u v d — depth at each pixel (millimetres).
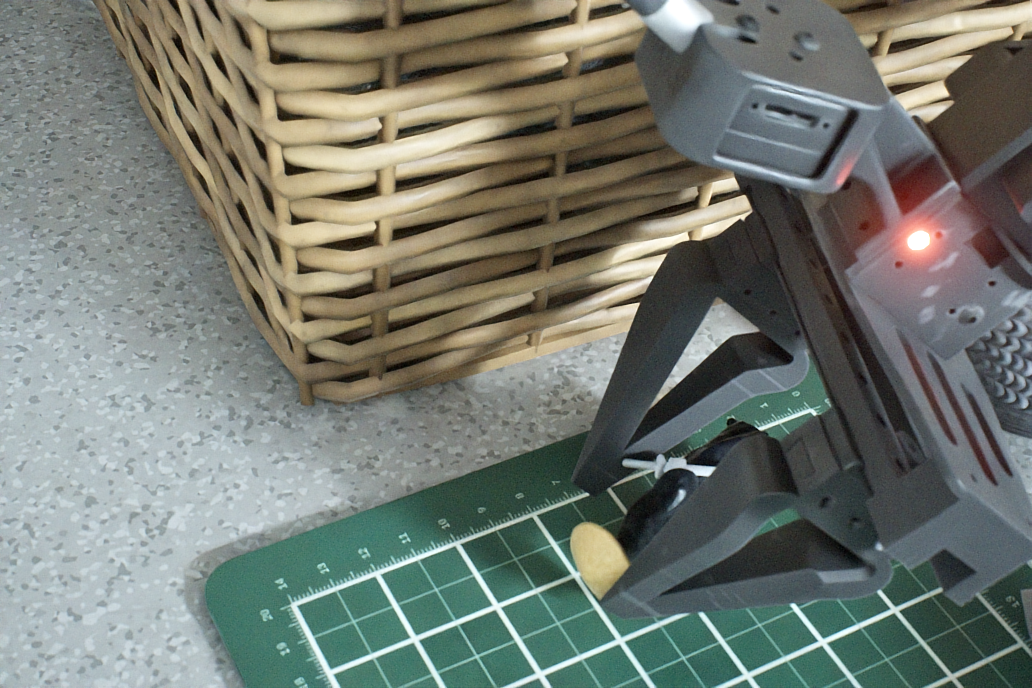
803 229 472
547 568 486
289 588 475
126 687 450
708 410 491
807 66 371
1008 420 519
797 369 490
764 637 471
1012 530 384
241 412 531
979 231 414
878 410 414
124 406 530
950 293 419
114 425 523
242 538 492
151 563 483
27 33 689
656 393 483
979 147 402
